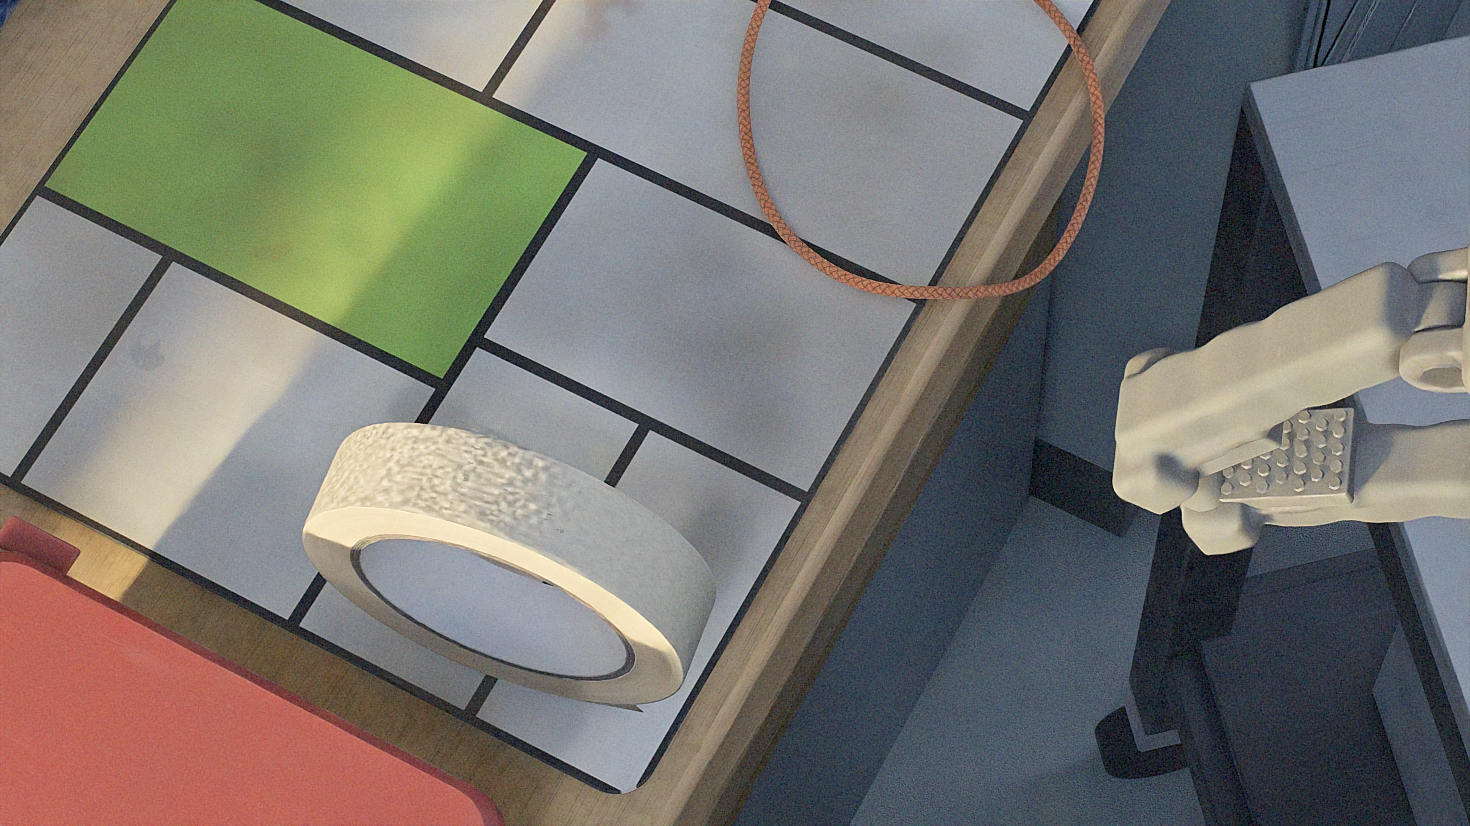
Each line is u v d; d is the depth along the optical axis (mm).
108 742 835
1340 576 1660
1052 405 1807
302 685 925
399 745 916
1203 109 1470
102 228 988
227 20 1019
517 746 911
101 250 985
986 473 1748
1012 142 989
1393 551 1163
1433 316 654
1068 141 1000
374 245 982
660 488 943
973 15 1009
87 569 943
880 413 955
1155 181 1545
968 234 980
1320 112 1213
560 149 994
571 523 825
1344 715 1627
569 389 958
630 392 957
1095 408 1783
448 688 919
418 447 835
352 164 994
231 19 1019
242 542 941
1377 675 1635
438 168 993
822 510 942
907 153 989
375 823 822
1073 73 1003
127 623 849
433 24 1015
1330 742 1621
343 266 979
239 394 962
